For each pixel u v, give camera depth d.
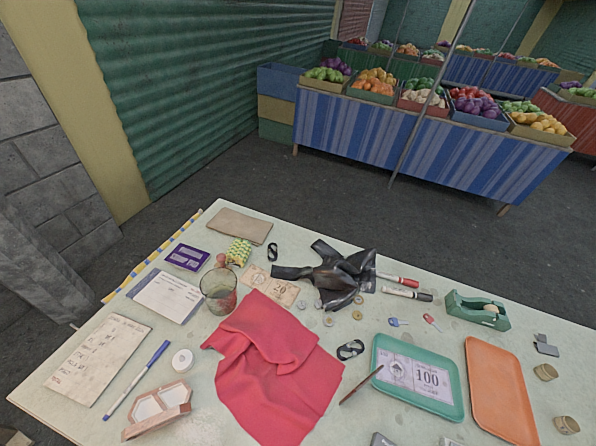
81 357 0.476
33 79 1.003
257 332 0.518
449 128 2.046
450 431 0.465
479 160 2.115
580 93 3.211
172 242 0.714
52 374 0.452
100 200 1.432
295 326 0.567
